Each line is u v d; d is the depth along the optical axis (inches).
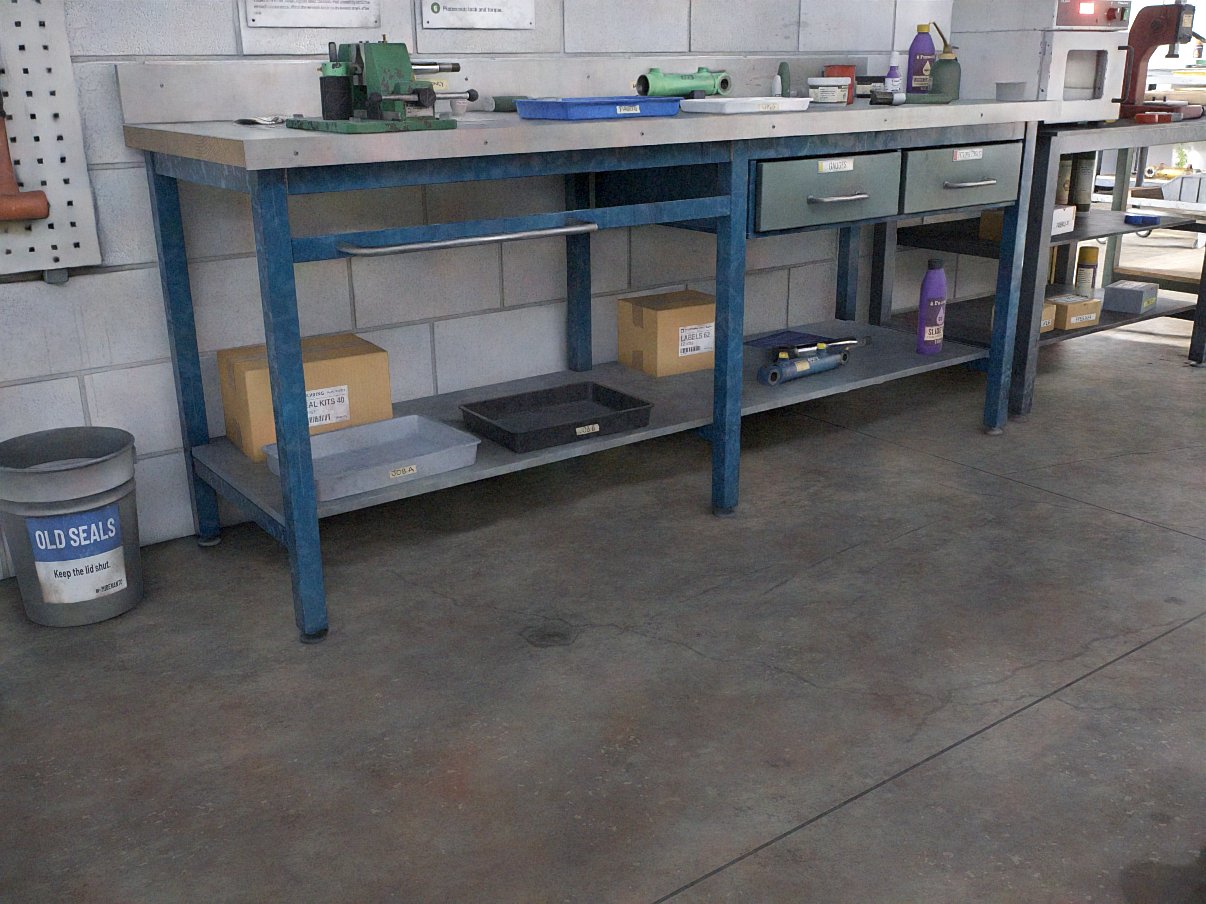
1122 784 65.61
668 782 66.26
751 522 103.31
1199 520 102.65
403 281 107.71
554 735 71.00
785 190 97.68
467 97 76.05
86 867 59.76
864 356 123.28
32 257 87.04
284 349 75.55
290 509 79.09
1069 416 132.66
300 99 95.82
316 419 94.05
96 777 67.31
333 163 72.64
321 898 57.35
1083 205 151.53
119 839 61.89
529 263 115.38
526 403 103.90
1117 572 92.51
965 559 95.22
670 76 104.44
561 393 105.80
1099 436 125.58
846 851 60.33
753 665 78.94
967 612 86.13
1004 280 121.21
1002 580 91.33
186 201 94.36
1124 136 128.41
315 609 81.79
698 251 127.96
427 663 79.68
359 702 74.91
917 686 76.07
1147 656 79.54
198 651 81.66
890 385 146.01
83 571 84.17
